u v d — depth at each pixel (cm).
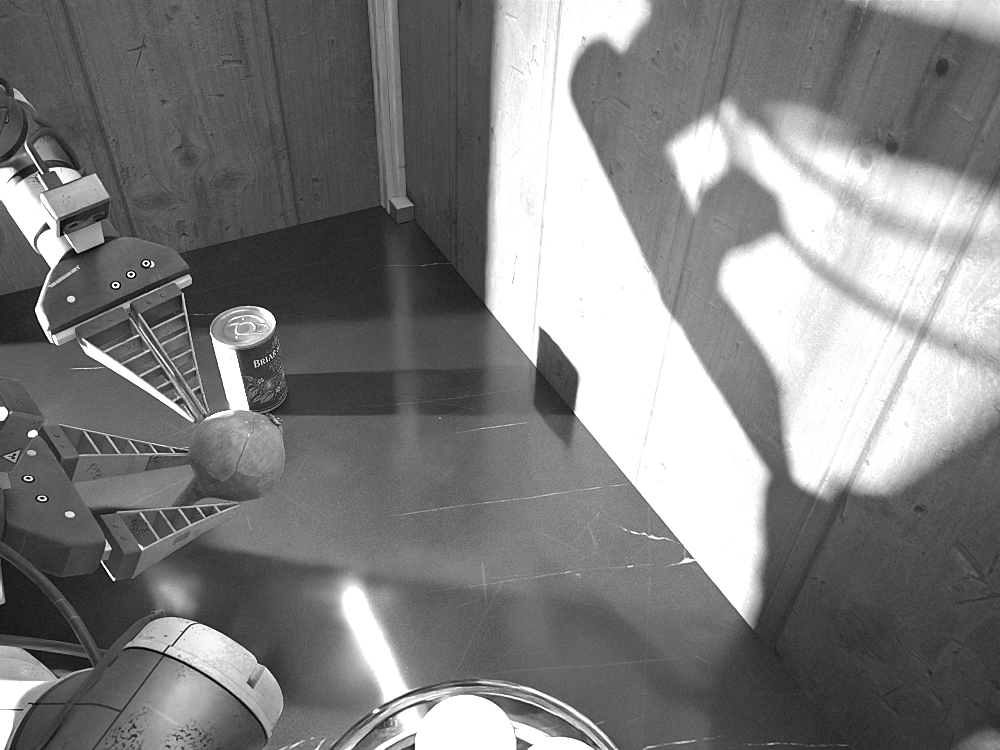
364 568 79.4
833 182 52.7
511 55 84.0
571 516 84.8
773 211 58.1
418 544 81.6
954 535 52.6
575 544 82.3
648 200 70.8
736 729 69.3
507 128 89.4
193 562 79.2
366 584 78.1
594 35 70.6
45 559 52.4
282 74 107.2
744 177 59.7
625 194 73.5
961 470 50.6
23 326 103.3
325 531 82.4
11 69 92.6
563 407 96.2
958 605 54.0
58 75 95.2
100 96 98.6
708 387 71.1
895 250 50.1
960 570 53.0
